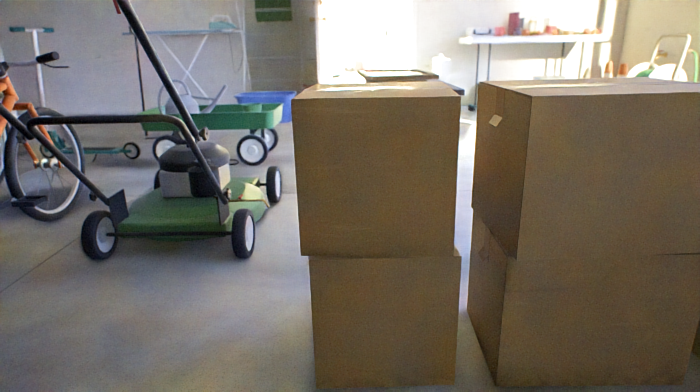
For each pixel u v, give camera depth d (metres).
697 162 0.878
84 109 5.419
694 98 0.838
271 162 3.036
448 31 5.054
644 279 0.953
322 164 0.904
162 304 1.410
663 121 0.849
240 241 1.603
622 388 1.029
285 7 4.924
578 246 0.922
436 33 5.064
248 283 1.521
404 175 0.898
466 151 3.200
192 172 1.706
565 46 5.073
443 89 0.957
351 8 10.607
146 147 3.574
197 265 1.653
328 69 4.933
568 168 0.870
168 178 1.842
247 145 2.924
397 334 1.010
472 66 5.164
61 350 1.206
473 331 1.244
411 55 5.127
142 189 2.537
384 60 11.370
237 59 5.200
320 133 0.885
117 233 1.698
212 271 1.607
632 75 4.119
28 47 5.211
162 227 1.691
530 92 0.877
